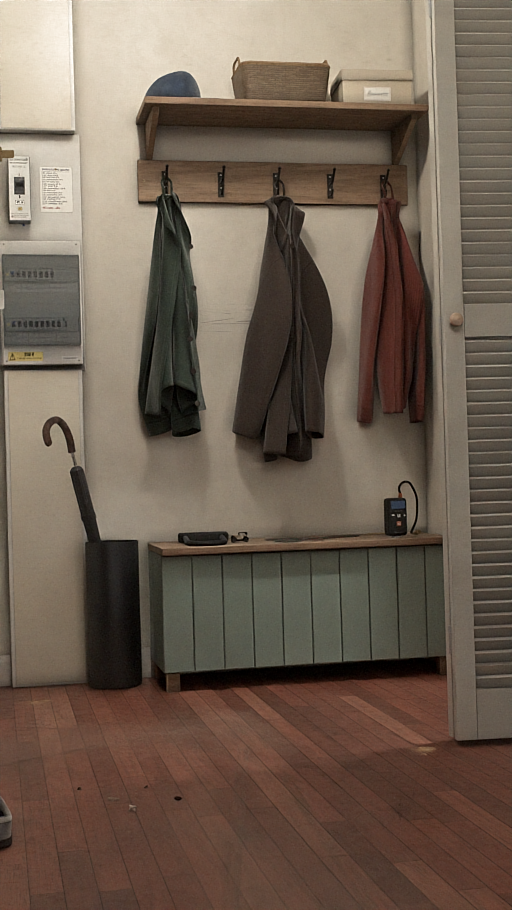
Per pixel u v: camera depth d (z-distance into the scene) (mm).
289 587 3996
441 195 3083
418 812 2485
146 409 4141
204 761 2978
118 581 4027
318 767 2884
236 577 3963
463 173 3097
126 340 4257
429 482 4425
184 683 4088
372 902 1979
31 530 4118
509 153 3116
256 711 3577
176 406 4216
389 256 4318
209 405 4309
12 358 4097
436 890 2026
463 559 3073
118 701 3800
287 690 3902
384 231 4338
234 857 2231
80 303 4145
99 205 4248
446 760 2915
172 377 4125
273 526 4345
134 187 4273
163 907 1985
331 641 4020
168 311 4121
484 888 2029
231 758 3001
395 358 4279
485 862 2161
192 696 3847
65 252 4138
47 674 4120
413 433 4452
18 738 3304
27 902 2028
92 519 4054
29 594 4113
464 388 3080
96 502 4226
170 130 4301
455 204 3086
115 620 4022
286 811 2521
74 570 4143
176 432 4199
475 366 3086
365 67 4443
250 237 4349
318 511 4378
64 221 4204
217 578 3951
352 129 4413
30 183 4184
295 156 4386
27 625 4110
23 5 4147
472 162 3102
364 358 4334
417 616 4079
